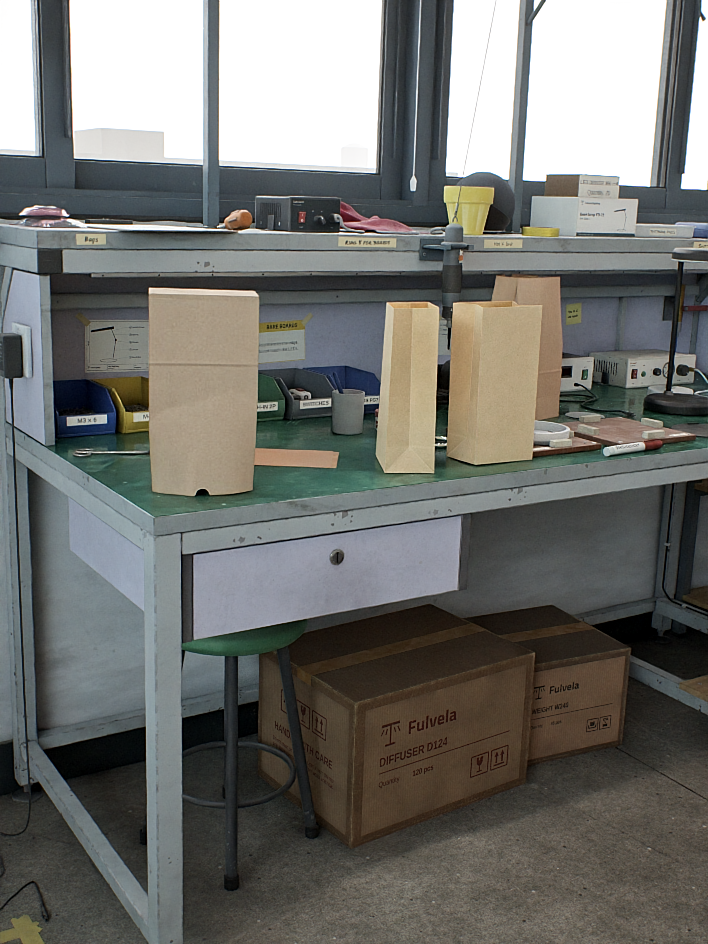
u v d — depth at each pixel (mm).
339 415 2041
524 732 2357
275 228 2151
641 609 3135
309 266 2072
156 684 1540
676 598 3241
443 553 1770
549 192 2552
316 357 2399
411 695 2140
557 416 2297
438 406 2372
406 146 2513
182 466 1583
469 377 1842
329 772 2158
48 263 1814
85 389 2113
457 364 1850
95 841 1897
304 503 1604
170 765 1580
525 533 2908
